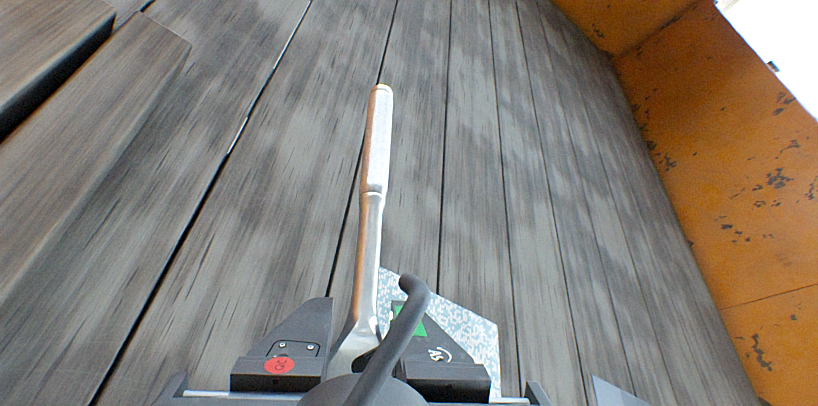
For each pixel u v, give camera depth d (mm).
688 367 1134
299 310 231
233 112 605
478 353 671
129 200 458
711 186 1758
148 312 418
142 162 488
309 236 582
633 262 1259
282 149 628
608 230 1260
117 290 411
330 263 581
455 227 798
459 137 974
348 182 680
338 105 759
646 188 1729
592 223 1212
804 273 1390
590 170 1418
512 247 887
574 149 1421
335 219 625
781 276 1432
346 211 656
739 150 1741
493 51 1399
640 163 1866
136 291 420
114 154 426
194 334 433
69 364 363
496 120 1146
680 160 1926
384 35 991
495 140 1082
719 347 1347
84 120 419
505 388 672
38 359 354
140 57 494
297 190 608
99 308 395
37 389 345
